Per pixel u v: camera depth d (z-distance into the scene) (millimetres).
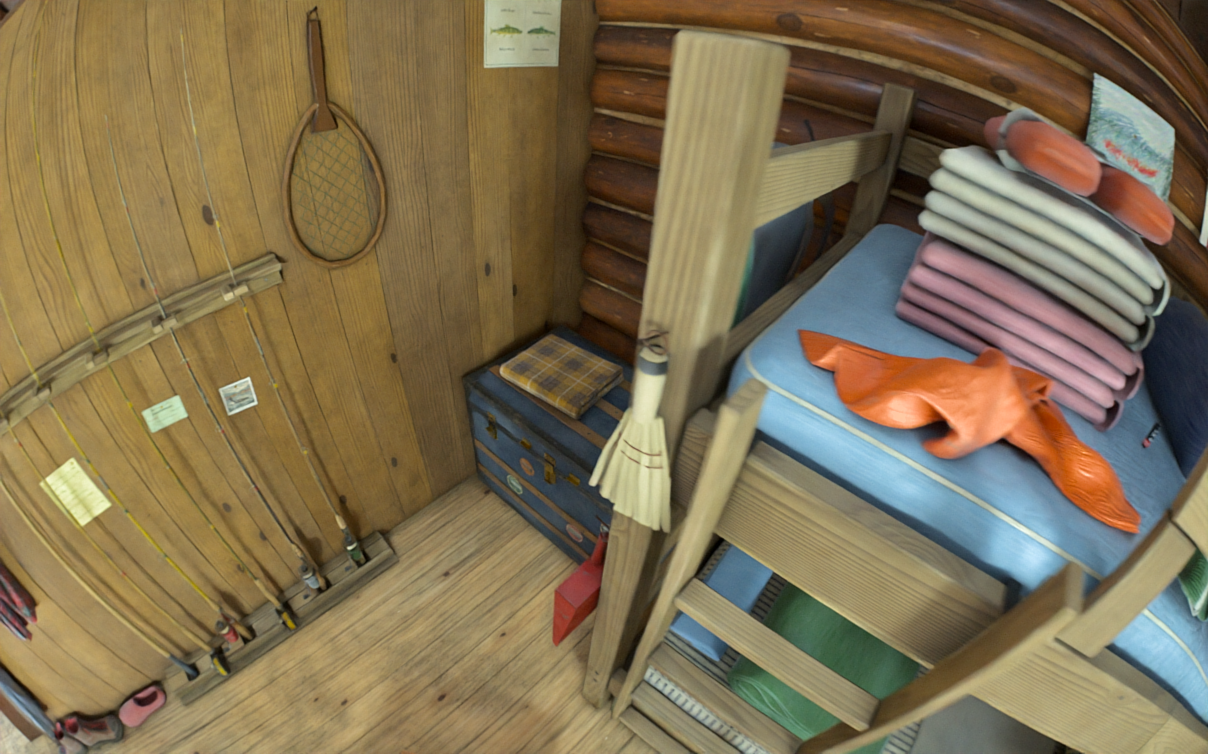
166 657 1157
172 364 943
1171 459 399
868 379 488
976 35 747
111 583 934
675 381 509
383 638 1496
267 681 1288
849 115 1101
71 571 752
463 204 1431
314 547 1563
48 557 732
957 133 904
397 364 1525
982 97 835
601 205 1843
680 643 1142
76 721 747
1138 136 524
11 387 582
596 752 1256
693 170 383
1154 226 307
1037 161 405
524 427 1583
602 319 2104
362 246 1237
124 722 933
